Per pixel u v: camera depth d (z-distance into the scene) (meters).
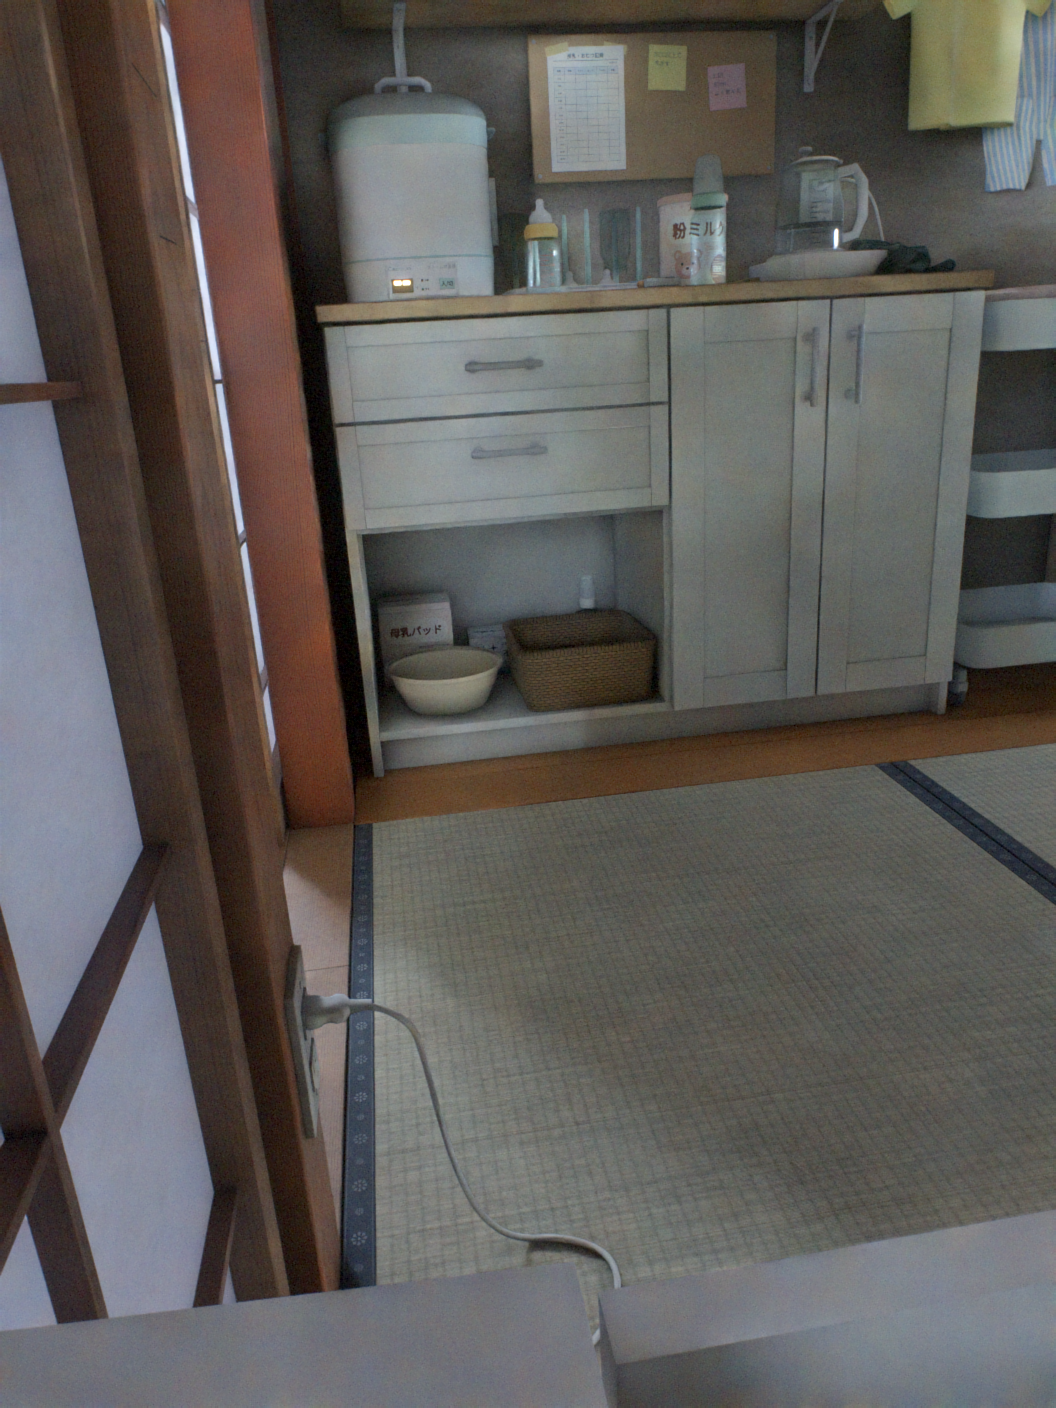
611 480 1.718
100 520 0.495
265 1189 0.654
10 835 0.375
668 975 1.203
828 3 1.820
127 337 0.518
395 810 1.699
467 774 1.831
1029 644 1.963
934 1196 0.871
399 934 1.326
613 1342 0.090
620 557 2.121
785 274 1.761
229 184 1.336
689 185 1.993
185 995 0.586
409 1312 0.082
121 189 0.497
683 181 1.989
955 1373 0.095
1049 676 2.161
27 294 0.458
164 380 0.527
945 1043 1.059
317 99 1.850
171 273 0.547
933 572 1.860
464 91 1.881
